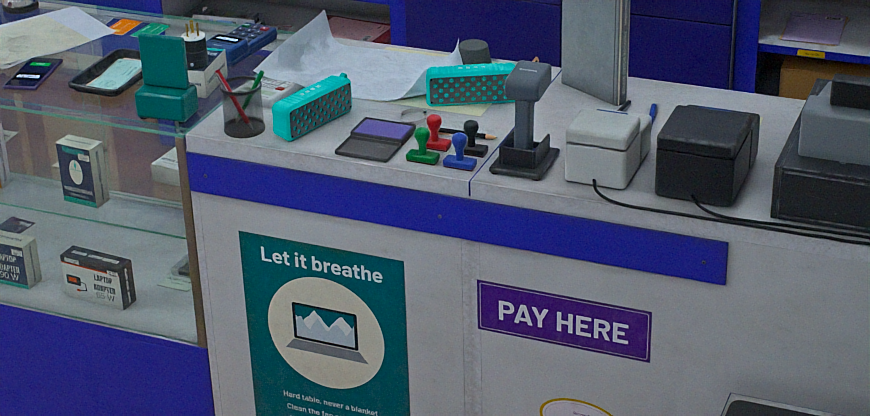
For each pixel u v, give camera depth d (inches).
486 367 123.43
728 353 114.29
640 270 113.81
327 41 138.83
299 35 135.47
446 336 123.61
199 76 129.98
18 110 130.51
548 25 175.65
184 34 130.00
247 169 123.64
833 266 107.97
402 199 119.16
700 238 110.82
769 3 179.09
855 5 177.73
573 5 126.94
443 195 117.60
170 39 124.84
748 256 110.17
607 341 117.89
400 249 121.60
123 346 137.91
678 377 116.89
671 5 168.95
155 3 197.13
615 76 125.82
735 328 113.14
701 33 169.04
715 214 110.47
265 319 130.09
